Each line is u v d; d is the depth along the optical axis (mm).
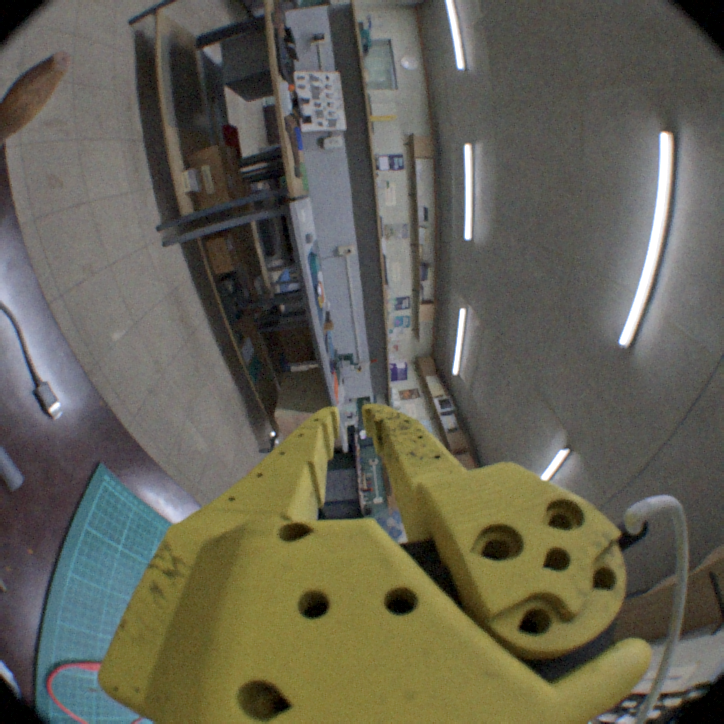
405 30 2050
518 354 2477
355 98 1236
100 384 750
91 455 169
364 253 1913
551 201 1520
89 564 118
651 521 802
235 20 1303
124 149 731
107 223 751
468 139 2395
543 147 1361
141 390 993
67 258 570
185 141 1010
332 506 3043
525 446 2428
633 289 1005
